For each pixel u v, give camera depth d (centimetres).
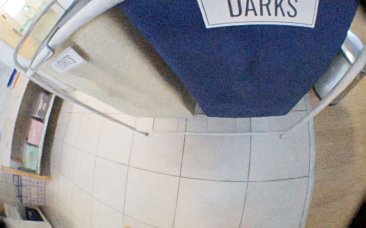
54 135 132.2
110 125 98.2
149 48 25.1
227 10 11.8
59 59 22.1
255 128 63.5
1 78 79.6
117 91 37.7
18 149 101.8
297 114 56.3
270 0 9.3
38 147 109.8
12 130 73.0
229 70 23.2
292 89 24.0
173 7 13.6
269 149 57.0
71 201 87.3
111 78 28.6
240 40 16.1
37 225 60.9
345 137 37.5
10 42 55.6
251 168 57.2
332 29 8.8
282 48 15.7
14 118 76.7
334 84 36.9
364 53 6.0
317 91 51.6
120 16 17.5
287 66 17.9
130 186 75.2
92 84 34.6
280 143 55.7
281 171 50.6
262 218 44.7
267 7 10.1
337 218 21.0
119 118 97.1
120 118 96.8
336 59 30.4
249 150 60.8
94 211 76.2
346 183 27.6
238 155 62.0
